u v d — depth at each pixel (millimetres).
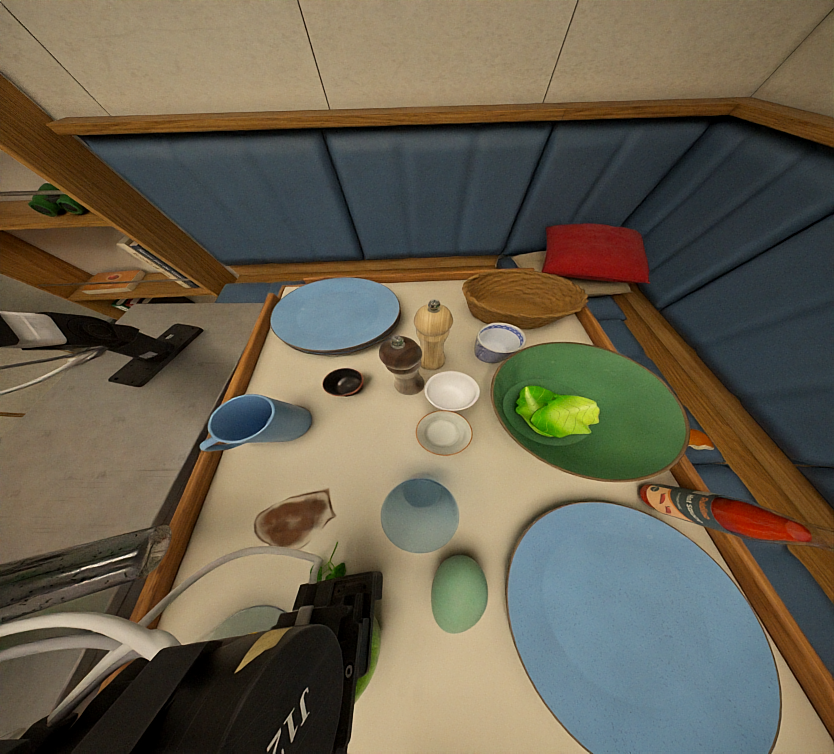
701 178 634
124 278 961
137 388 398
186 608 239
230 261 917
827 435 461
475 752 191
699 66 520
